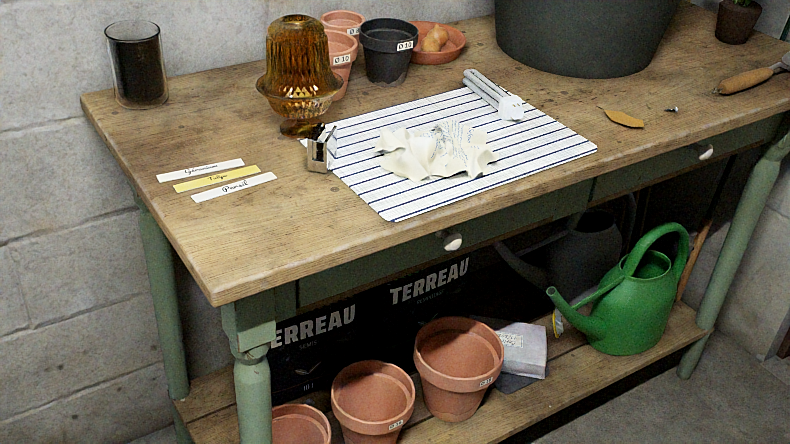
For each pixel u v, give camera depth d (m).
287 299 1.061
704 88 1.407
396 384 1.542
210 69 1.356
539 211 1.265
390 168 1.115
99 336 1.547
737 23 1.543
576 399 1.698
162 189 1.055
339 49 1.298
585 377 1.740
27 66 1.199
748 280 2.034
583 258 1.845
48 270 1.405
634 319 1.733
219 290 0.903
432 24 1.512
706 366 2.045
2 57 1.174
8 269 1.364
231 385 1.662
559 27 1.356
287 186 1.078
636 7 1.318
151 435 1.767
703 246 2.125
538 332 1.782
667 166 1.406
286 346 1.534
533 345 1.748
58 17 1.186
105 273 1.473
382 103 1.292
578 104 1.330
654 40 1.407
